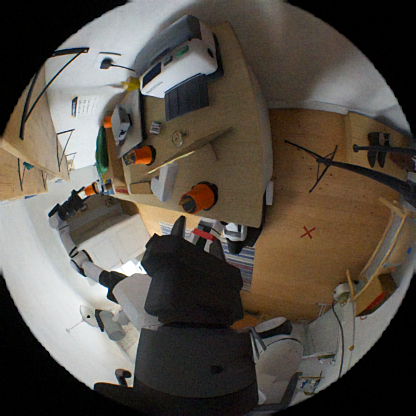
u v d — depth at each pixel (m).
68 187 1.311
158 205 0.467
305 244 0.960
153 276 0.095
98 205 3.004
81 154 0.887
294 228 0.990
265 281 1.419
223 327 0.059
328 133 0.533
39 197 0.720
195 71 0.139
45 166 0.153
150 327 0.210
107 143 0.465
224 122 0.218
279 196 0.985
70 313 0.558
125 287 0.313
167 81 0.158
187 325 0.054
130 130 0.345
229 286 0.103
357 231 0.557
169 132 0.304
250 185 0.243
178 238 0.103
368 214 0.446
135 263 2.529
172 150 0.322
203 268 0.097
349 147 0.422
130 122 0.319
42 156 0.121
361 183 0.457
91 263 0.407
